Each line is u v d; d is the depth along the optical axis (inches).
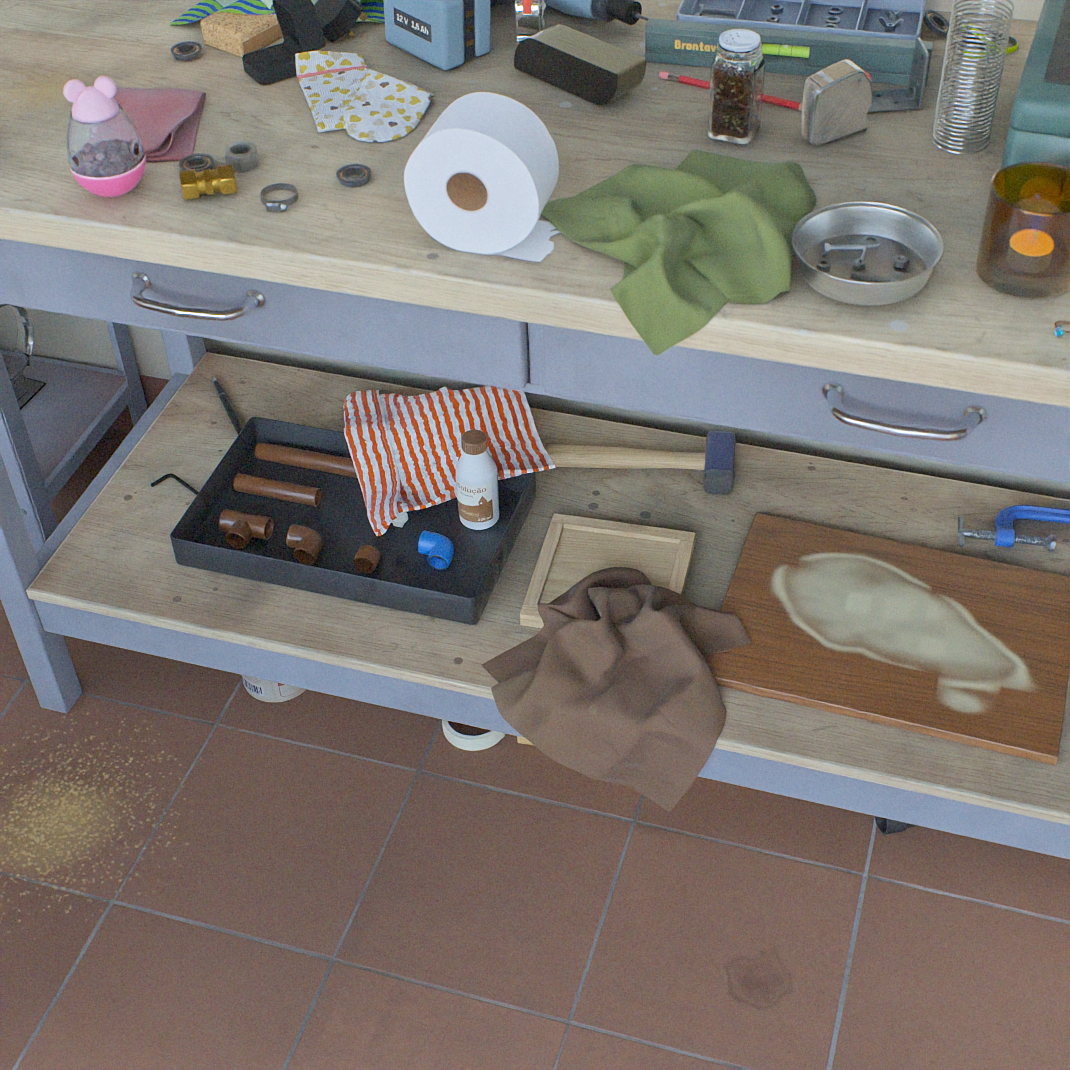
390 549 82.07
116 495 85.94
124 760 84.92
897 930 75.98
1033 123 55.09
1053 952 74.88
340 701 87.53
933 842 79.57
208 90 66.71
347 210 59.48
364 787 83.15
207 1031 73.14
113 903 78.39
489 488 80.98
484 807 81.97
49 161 62.76
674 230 54.83
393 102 64.56
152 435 89.60
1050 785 69.96
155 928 77.25
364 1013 73.55
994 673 74.04
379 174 61.32
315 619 78.69
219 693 88.24
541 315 55.96
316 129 64.03
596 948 75.71
